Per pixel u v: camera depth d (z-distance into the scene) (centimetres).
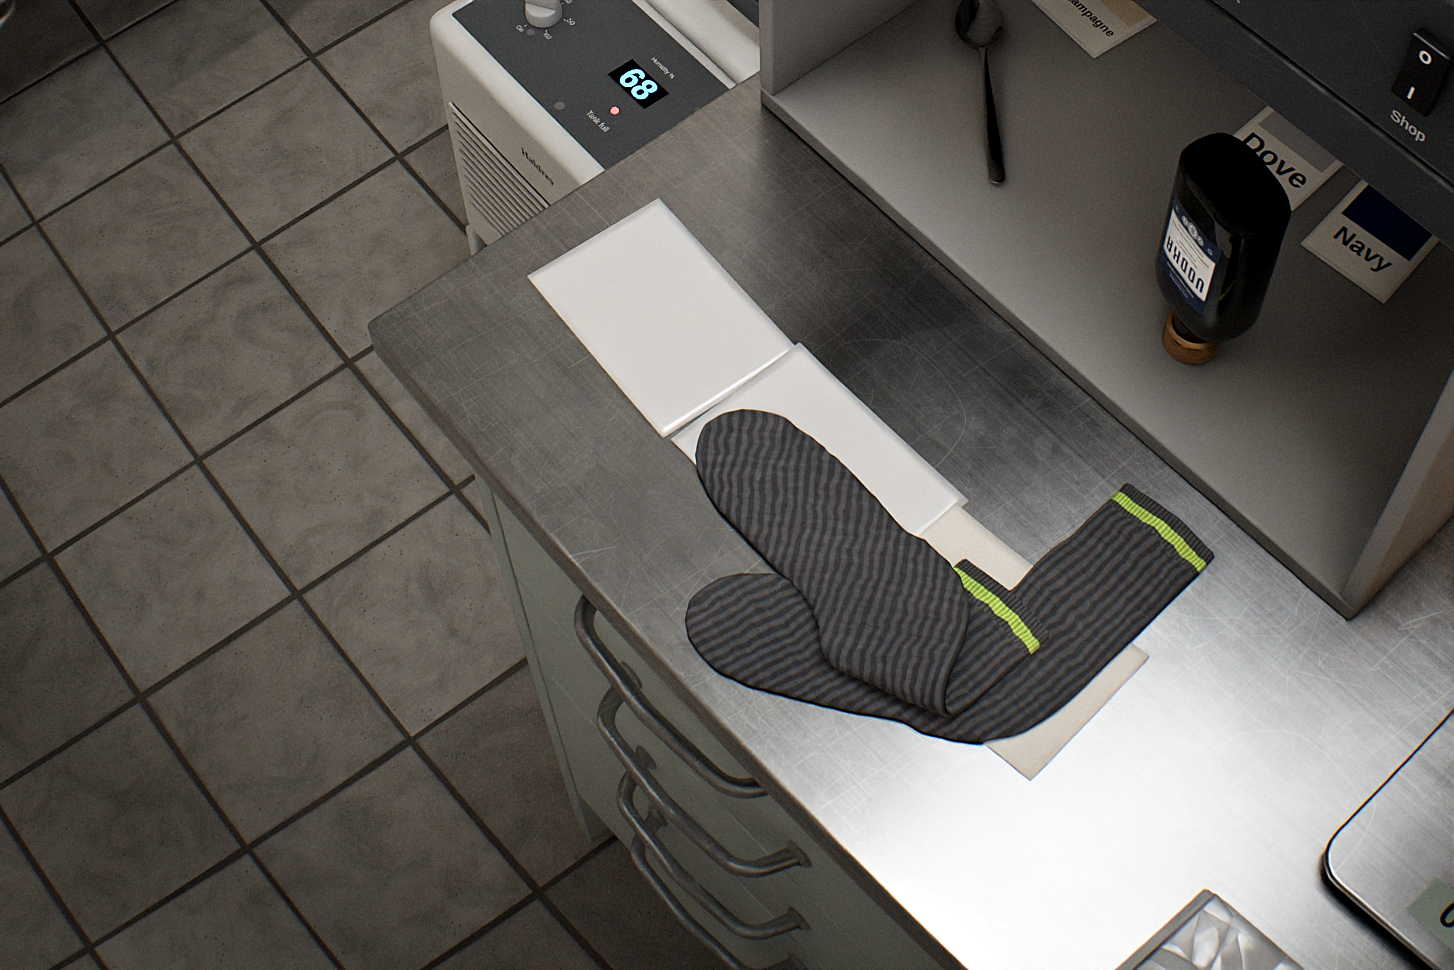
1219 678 90.9
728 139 114.4
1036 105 114.5
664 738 99.1
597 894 168.5
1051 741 88.7
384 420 204.5
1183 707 89.9
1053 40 118.0
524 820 173.6
